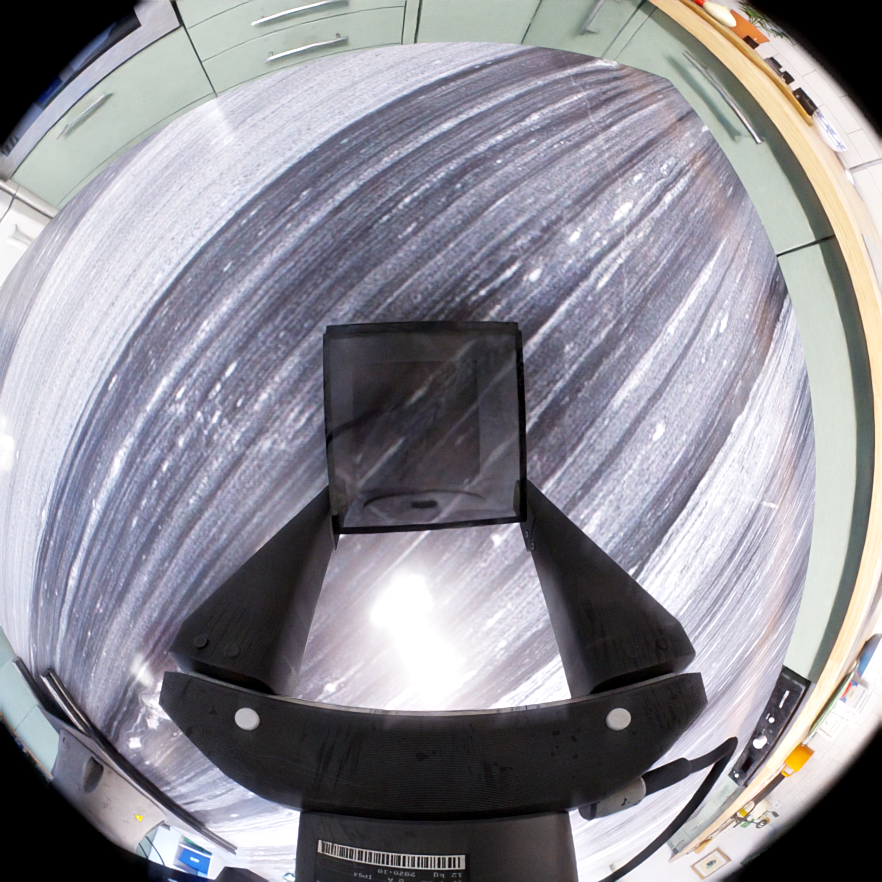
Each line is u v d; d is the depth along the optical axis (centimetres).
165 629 19.5
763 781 24.2
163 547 19.4
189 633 7.1
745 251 24.4
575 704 5.9
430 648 22.1
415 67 19.6
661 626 7.9
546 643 23.2
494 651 22.7
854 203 15.1
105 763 13.6
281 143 18.9
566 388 22.3
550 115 21.3
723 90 19.8
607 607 8.9
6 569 15.2
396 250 20.6
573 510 22.8
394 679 21.9
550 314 22.0
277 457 20.3
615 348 22.7
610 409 22.8
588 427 22.6
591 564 10.7
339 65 18.7
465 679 22.6
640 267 22.7
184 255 18.6
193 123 17.3
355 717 5.6
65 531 17.7
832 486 31.2
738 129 24.8
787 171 21.3
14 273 14.0
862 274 15.5
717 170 23.9
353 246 20.2
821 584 32.2
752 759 34.7
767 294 25.0
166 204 17.9
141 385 18.7
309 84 18.6
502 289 21.5
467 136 20.6
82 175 37.4
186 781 19.6
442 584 22.0
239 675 6.5
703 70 19.6
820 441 33.3
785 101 12.6
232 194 18.8
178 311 18.9
